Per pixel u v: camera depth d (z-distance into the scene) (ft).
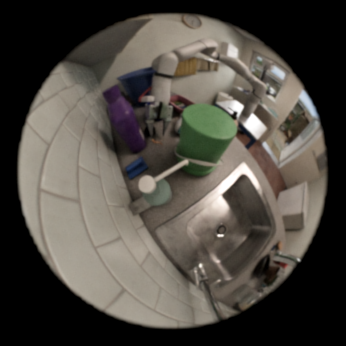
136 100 1.611
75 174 0.315
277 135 5.615
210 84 3.651
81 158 0.416
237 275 0.461
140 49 0.951
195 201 1.005
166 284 0.322
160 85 0.690
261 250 0.557
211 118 0.602
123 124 0.767
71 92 0.234
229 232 1.243
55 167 0.166
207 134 0.536
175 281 0.418
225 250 1.100
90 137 0.624
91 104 0.756
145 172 1.165
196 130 0.555
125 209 0.739
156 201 0.652
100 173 0.624
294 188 1.796
